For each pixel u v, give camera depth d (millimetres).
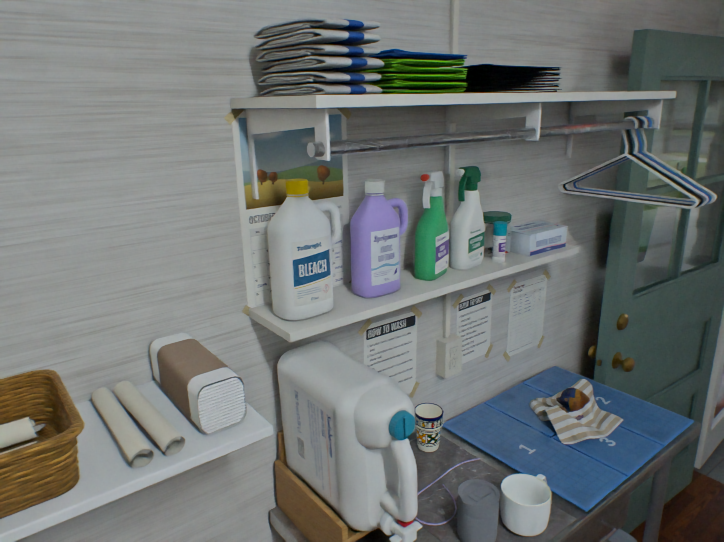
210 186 1096
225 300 1172
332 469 1129
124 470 839
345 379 1107
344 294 1286
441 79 1100
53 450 760
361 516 1102
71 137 928
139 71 970
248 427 943
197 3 1005
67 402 841
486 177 1600
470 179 1409
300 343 1320
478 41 1459
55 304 971
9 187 890
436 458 1526
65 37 892
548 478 1425
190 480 1218
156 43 977
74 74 911
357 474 1071
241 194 1139
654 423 1654
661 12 1985
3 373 944
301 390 1162
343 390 1072
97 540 1116
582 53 1751
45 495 772
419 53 1014
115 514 1127
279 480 1316
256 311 1192
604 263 2136
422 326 1573
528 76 1248
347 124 1263
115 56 942
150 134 1005
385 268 1251
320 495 1207
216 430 934
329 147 905
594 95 1302
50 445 744
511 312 1824
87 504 778
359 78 922
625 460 1489
